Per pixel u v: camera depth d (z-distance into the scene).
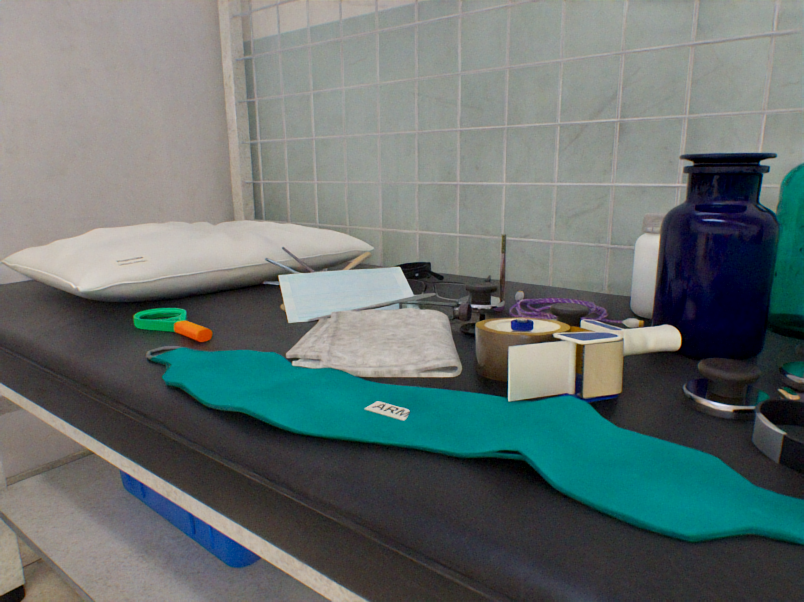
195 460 0.429
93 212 1.335
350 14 1.258
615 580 0.258
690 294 0.551
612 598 0.249
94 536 0.841
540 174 1.057
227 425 0.423
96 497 0.942
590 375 0.437
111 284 0.710
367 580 0.331
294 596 0.720
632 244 0.979
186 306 0.792
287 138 1.453
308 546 0.360
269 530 0.385
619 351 0.442
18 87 1.184
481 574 0.278
